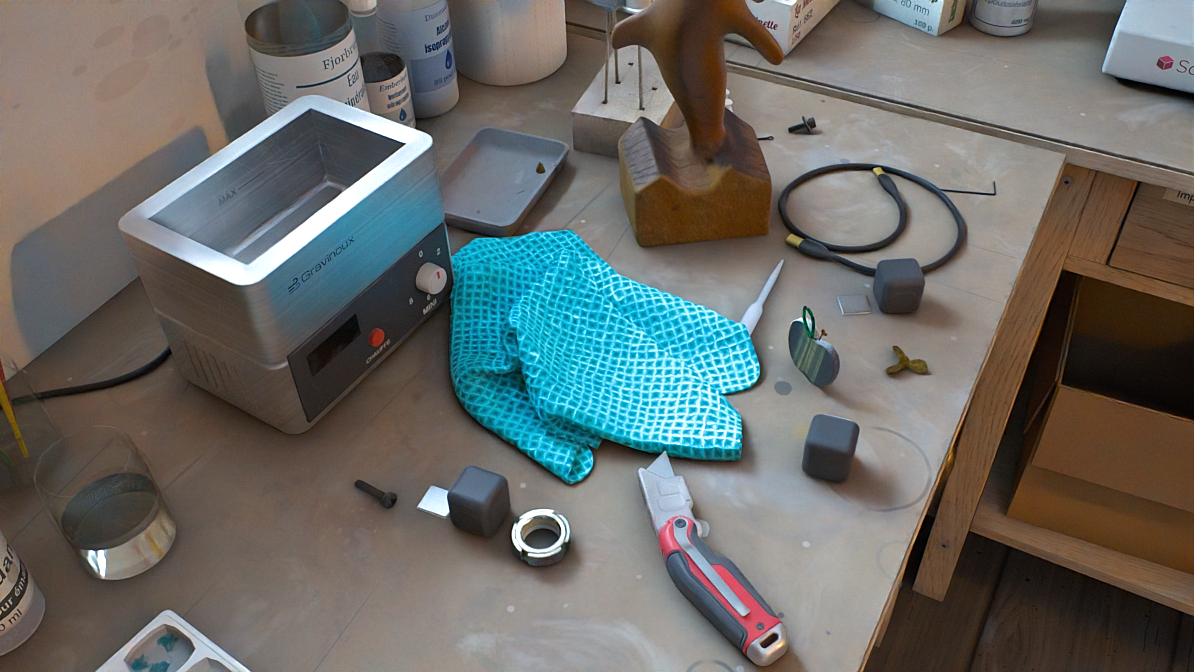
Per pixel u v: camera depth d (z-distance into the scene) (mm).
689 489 728
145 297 886
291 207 825
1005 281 867
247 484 743
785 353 817
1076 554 1419
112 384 812
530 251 902
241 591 681
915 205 941
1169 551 1381
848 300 854
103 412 795
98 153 833
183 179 745
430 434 770
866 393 785
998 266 880
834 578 675
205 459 760
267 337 696
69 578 692
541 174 988
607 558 690
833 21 1178
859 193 956
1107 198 1052
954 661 1499
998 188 955
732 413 763
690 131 875
